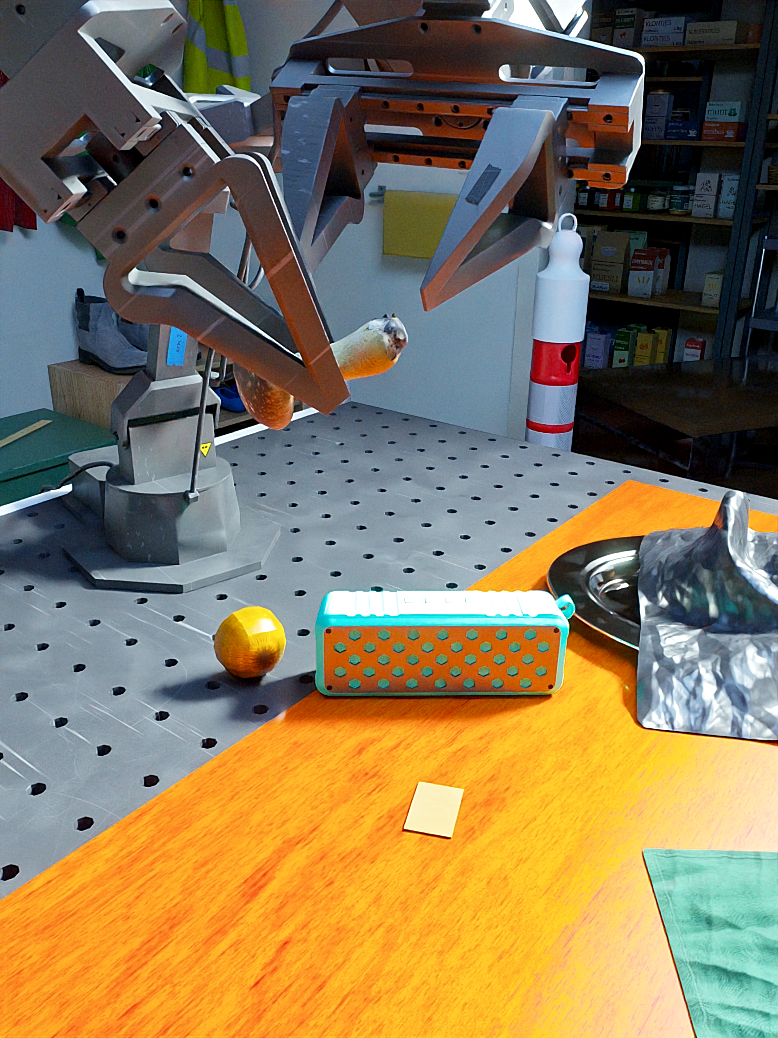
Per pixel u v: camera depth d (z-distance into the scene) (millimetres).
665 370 2858
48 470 1950
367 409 1390
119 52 233
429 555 907
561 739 630
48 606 794
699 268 4008
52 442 2028
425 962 456
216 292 301
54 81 186
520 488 1086
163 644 739
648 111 3608
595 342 4081
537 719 652
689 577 771
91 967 449
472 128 371
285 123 337
